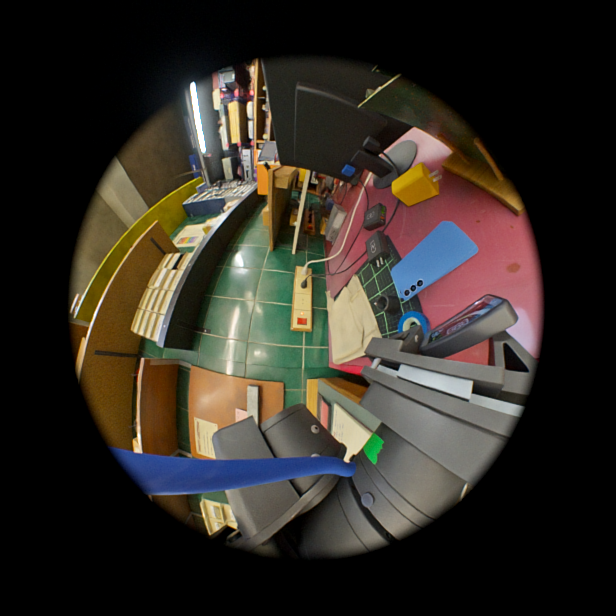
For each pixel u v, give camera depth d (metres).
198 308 0.433
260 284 0.575
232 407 0.328
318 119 0.068
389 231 0.204
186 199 0.541
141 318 0.201
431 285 0.118
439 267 0.098
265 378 0.426
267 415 0.352
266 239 0.708
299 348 0.504
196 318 0.420
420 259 0.130
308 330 0.517
